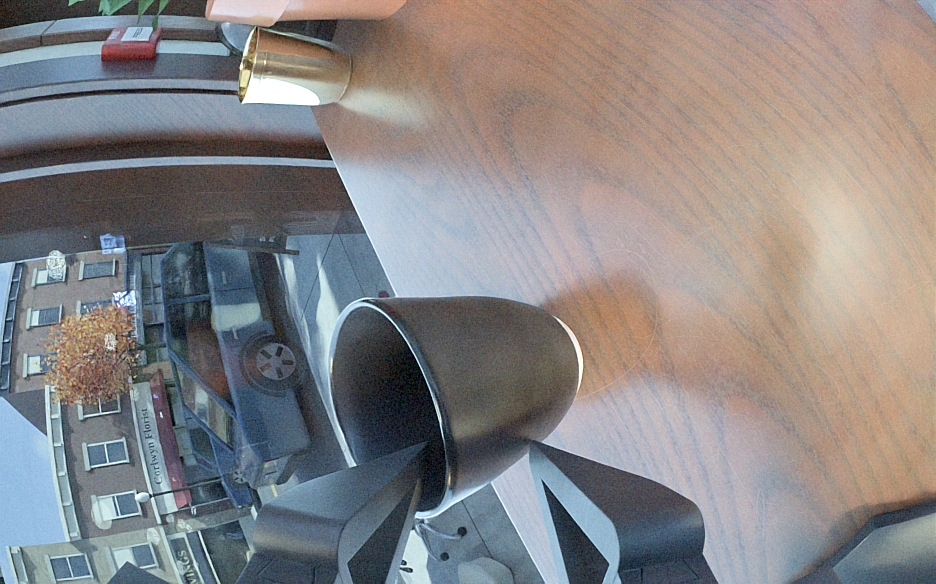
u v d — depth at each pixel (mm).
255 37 284
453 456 101
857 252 77
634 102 139
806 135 85
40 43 273
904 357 61
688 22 109
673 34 116
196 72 386
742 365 118
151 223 515
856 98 64
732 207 115
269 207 637
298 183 578
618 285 160
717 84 108
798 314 98
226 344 3428
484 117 208
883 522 55
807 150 86
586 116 159
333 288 2716
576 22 150
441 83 232
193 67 390
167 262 3638
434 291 262
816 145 83
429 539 2140
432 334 116
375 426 169
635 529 57
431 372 105
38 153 288
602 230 163
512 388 120
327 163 573
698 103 117
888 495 59
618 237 157
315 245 2920
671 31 116
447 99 229
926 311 53
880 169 63
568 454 108
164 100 370
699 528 54
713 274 125
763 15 82
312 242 2966
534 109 181
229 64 433
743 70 98
